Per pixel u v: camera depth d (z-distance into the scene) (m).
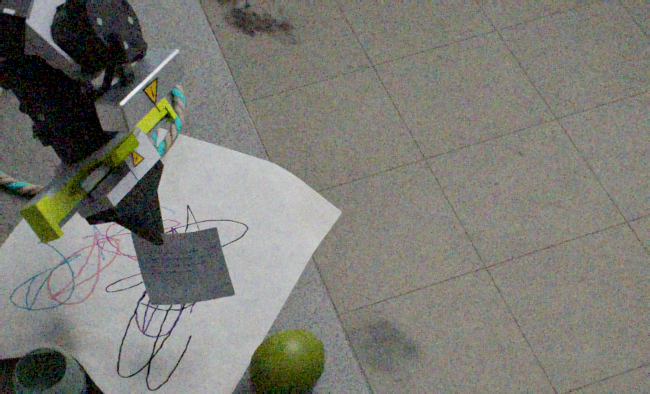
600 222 2.287
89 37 0.873
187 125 1.253
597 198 2.325
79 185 0.919
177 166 1.215
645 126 2.440
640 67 2.551
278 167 1.208
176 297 1.040
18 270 1.140
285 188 1.190
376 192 2.369
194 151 1.227
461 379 2.081
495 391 2.061
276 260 1.129
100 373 1.042
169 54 0.918
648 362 2.080
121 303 1.108
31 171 1.223
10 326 1.098
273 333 1.077
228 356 1.062
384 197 2.359
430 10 2.710
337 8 2.733
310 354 0.997
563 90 2.521
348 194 2.370
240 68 2.623
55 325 1.096
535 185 2.356
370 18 2.704
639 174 2.358
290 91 2.568
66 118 0.920
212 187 1.194
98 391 1.048
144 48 0.915
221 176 1.203
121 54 0.871
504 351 2.112
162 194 1.192
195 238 0.990
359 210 2.342
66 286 1.124
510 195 2.343
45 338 1.085
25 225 1.176
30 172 1.223
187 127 1.251
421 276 2.229
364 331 2.158
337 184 2.389
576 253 2.242
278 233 1.150
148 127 1.004
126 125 0.870
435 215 2.322
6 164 1.232
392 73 2.585
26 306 1.112
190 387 1.044
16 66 0.898
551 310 2.163
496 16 2.683
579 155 2.400
